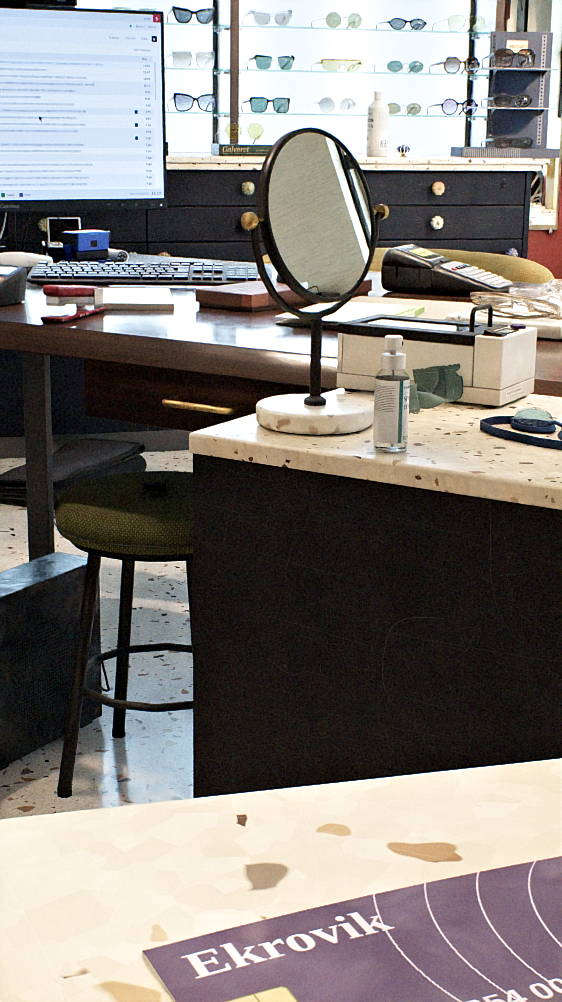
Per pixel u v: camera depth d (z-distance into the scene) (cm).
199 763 161.0
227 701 157.2
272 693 153.8
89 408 219.3
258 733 155.9
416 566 141.7
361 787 31.1
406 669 144.7
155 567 357.4
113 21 284.0
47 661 251.5
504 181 482.2
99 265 277.3
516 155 478.7
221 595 154.6
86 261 299.1
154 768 248.1
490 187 481.6
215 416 207.7
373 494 142.5
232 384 205.1
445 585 140.5
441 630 141.7
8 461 462.8
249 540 151.3
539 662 137.0
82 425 465.3
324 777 152.6
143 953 24.8
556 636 135.5
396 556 142.6
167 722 266.9
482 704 141.1
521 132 492.7
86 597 231.4
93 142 287.0
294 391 200.1
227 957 24.6
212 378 206.6
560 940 25.2
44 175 284.2
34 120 281.3
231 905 26.4
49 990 23.8
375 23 496.5
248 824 29.4
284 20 481.0
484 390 166.1
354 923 25.6
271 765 155.9
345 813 30.0
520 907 26.2
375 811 30.1
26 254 286.9
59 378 459.7
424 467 138.7
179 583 345.5
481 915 25.9
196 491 153.5
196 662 158.3
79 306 232.3
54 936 25.4
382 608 144.7
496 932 25.4
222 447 150.2
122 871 27.6
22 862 27.8
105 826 29.3
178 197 455.7
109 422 467.4
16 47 277.2
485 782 31.4
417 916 25.8
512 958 24.6
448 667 142.2
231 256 464.6
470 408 166.4
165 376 210.8
